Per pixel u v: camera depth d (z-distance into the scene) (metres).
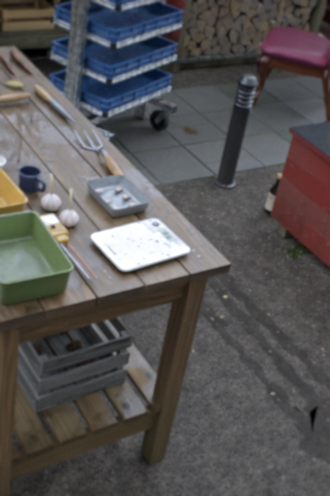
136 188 2.122
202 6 5.005
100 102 3.761
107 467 2.355
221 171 3.918
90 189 2.094
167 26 3.909
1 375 1.782
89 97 3.804
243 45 5.445
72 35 3.635
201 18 5.060
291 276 3.376
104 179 2.140
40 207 2.019
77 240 1.920
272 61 4.679
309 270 3.438
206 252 1.969
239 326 3.031
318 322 3.130
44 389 2.099
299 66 4.668
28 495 2.223
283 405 2.701
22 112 2.470
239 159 4.238
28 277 1.762
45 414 2.145
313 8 5.666
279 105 4.978
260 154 4.334
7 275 1.756
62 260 1.744
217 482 2.376
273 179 4.118
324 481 2.444
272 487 2.392
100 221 2.011
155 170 3.976
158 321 2.976
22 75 2.713
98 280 1.798
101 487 2.289
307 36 4.845
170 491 2.319
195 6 4.980
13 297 1.660
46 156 2.254
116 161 2.297
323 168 3.284
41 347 2.310
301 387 2.791
